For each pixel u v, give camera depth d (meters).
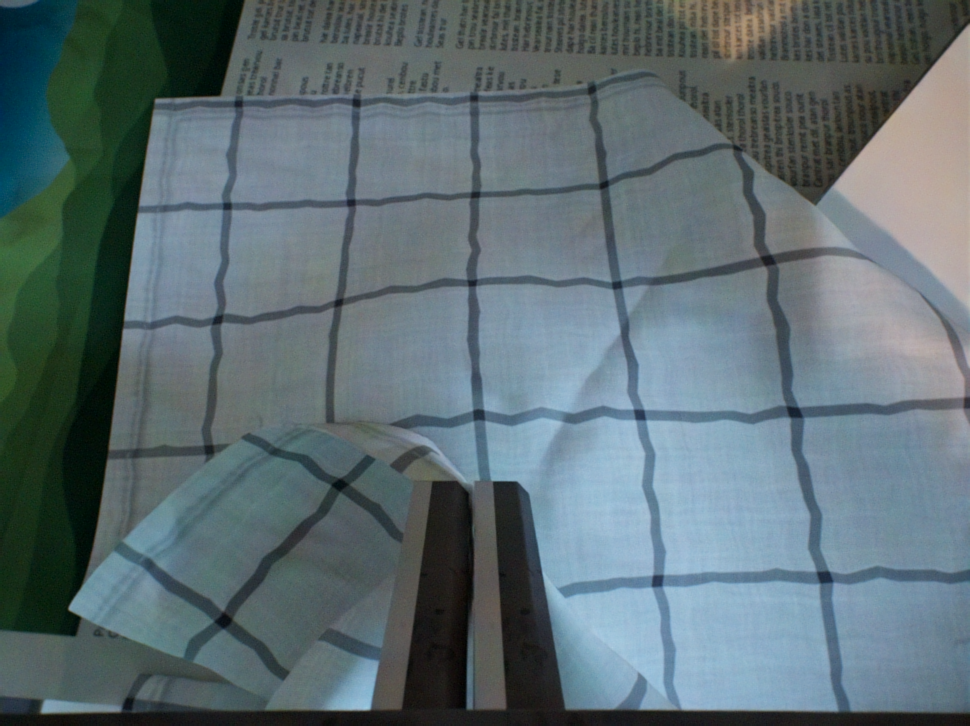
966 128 0.192
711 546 0.157
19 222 0.209
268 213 0.205
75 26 0.234
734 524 0.159
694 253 0.178
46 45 0.231
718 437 0.163
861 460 0.160
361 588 0.154
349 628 0.126
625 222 0.189
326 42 0.228
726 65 0.219
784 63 0.219
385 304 0.177
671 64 0.220
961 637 0.152
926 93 0.196
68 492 0.180
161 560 0.147
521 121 0.213
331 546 0.156
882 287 0.162
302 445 0.146
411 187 0.204
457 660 0.076
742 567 0.158
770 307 0.168
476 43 0.226
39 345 0.195
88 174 0.214
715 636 0.156
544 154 0.208
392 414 0.163
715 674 0.156
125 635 0.154
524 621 0.081
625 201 0.193
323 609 0.153
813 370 0.164
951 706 0.150
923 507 0.156
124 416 0.186
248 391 0.183
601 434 0.158
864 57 0.218
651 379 0.165
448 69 0.223
